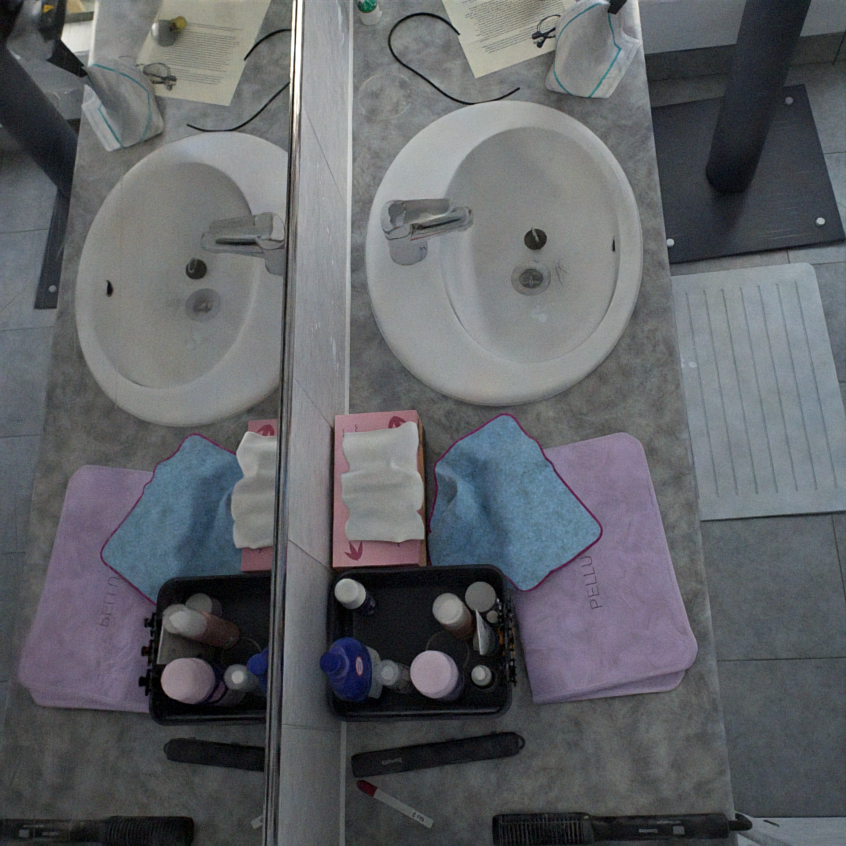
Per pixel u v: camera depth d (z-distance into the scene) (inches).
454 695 45.36
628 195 57.17
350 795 48.55
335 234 56.23
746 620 77.26
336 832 47.21
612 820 45.52
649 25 89.10
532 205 63.35
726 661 76.43
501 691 49.06
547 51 62.34
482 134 60.23
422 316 56.47
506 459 51.99
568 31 59.05
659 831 44.88
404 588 51.60
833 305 85.20
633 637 48.68
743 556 79.00
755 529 79.59
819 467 80.19
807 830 60.89
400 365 56.29
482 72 62.55
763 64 73.23
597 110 60.24
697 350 85.31
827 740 73.40
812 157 89.95
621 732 47.64
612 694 48.02
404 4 65.48
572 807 46.82
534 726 48.35
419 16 64.93
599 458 52.02
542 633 48.81
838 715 73.88
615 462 51.75
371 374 56.37
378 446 49.52
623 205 57.01
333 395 52.91
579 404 53.81
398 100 62.81
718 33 90.25
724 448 81.94
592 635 48.93
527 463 52.00
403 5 65.46
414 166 60.13
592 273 60.75
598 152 58.50
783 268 86.73
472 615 48.99
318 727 45.27
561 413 53.79
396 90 63.11
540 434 53.55
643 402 53.29
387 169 61.10
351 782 48.76
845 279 85.86
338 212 57.51
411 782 48.33
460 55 63.30
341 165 59.36
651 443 52.42
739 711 75.03
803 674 75.25
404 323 56.49
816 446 80.82
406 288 57.27
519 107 60.45
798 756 73.33
